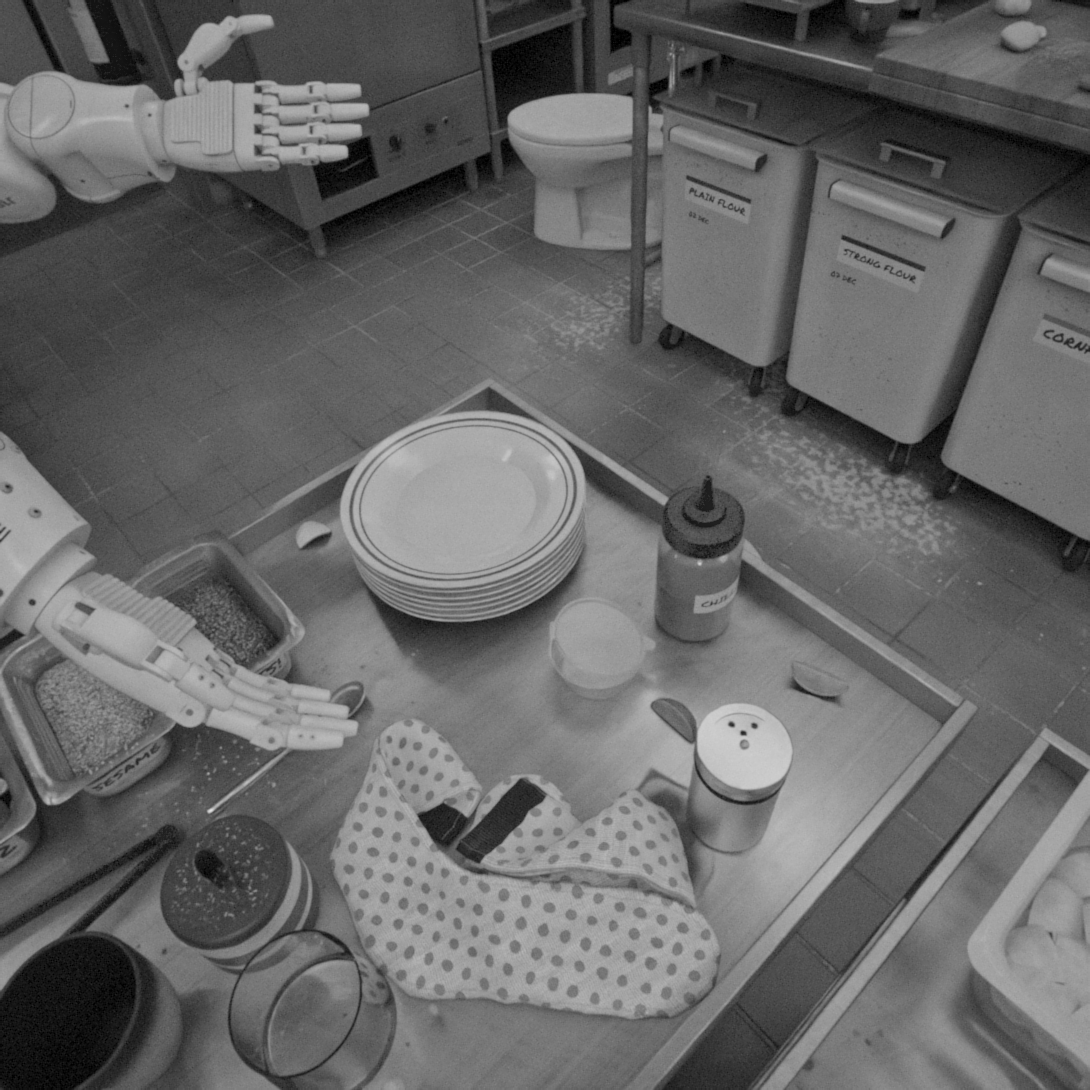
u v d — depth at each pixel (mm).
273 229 3108
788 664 685
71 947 475
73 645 413
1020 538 1846
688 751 638
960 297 1600
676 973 523
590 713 667
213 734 676
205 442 2270
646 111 1940
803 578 1813
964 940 525
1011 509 1906
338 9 2437
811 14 1666
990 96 1303
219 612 717
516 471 787
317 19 2412
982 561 1808
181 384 2464
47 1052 476
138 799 641
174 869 524
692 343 2430
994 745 1516
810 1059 486
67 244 3152
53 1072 472
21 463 430
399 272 2823
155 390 2455
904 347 1757
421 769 617
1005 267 1633
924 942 526
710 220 1974
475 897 538
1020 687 1592
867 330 1806
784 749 516
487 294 2689
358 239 3005
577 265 2777
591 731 656
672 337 2369
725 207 1914
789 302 2028
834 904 1347
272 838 534
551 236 2864
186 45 2680
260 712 454
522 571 691
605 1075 497
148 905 584
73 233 3211
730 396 2252
